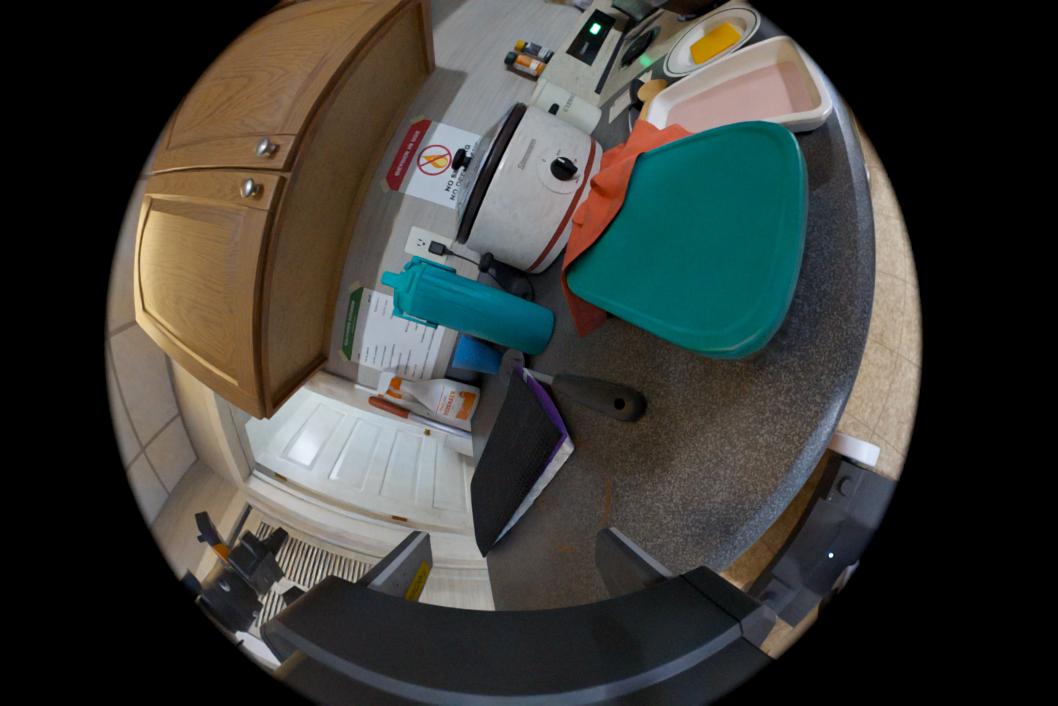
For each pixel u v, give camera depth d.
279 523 0.681
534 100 0.353
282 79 0.101
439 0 0.219
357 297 0.547
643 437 0.145
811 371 0.052
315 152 0.238
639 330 0.181
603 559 0.071
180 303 0.157
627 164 0.134
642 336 0.176
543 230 0.325
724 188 0.066
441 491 1.365
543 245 0.344
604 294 0.143
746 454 0.075
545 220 0.314
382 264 0.538
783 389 0.066
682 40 0.099
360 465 1.245
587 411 0.213
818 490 0.184
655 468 0.126
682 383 0.129
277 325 0.325
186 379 0.402
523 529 0.234
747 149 0.050
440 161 0.480
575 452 0.208
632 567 0.050
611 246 0.147
